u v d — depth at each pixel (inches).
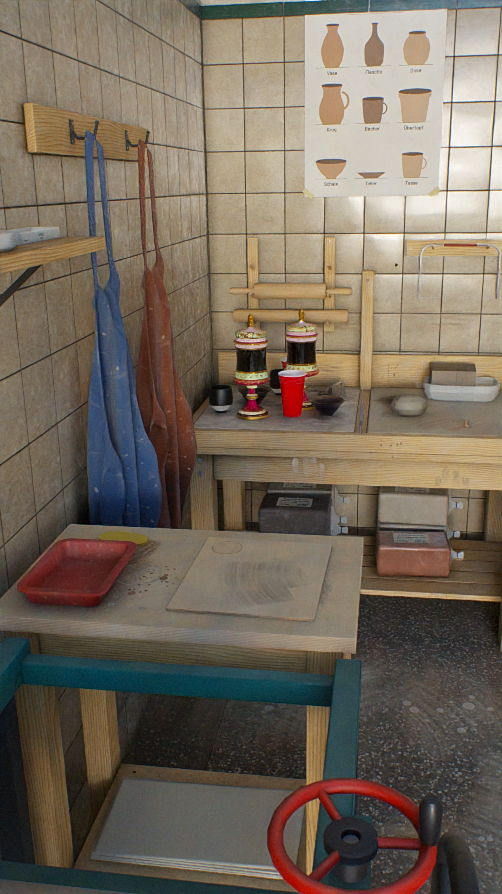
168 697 105.32
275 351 133.43
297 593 57.07
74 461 76.00
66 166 71.93
